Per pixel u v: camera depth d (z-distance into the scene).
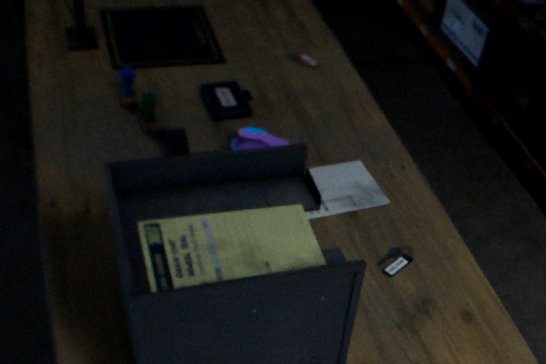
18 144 2.576
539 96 3.100
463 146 3.274
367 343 1.141
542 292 2.765
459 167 3.158
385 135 1.520
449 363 1.157
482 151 3.287
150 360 0.790
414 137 3.223
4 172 2.465
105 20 1.560
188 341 0.797
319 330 0.889
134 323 0.763
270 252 0.860
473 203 3.014
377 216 1.343
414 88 3.505
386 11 4.000
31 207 2.391
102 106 1.358
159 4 1.665
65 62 1.425
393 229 1.330
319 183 1.360
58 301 1.039
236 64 1.565
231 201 0.904
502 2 3.044
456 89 3.600
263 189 0.933
